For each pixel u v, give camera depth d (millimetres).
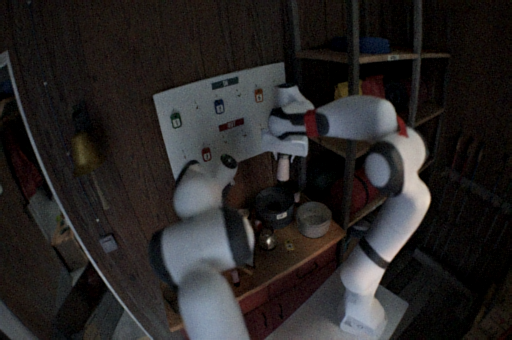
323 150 1482
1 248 1051
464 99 1229
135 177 985
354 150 970
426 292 1563
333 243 1098
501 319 790
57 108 710
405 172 452
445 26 1162
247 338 395
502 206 1078
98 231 976
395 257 1944
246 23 959
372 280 600
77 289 1593
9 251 1142
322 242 1090
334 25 1169
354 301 738
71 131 776
